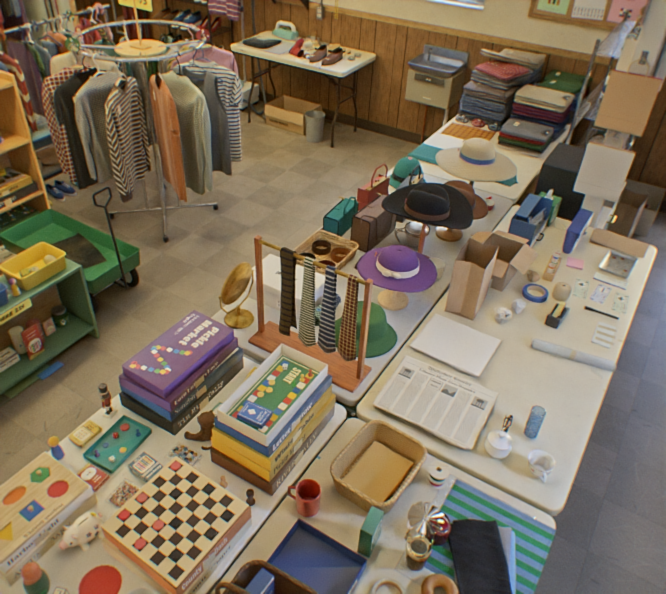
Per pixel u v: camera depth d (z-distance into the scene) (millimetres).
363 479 1998
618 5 4352
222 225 4608
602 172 3120
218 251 4340
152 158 5445
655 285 4151
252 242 4439
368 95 5830
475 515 1937
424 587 1724
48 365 3421
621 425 3190
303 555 1818
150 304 3864
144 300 3894
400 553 1834
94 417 2209
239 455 1970
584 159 3135
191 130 3978
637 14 4318
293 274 2296
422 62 5242
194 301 3898
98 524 1812
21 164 4058
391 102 5735
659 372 3501
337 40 5712
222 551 1775
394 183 3586
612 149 3037
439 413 2218
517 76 4195
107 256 3882
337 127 6071
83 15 7200
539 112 4078
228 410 1978
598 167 3118
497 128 4245
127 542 1719
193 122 3921
